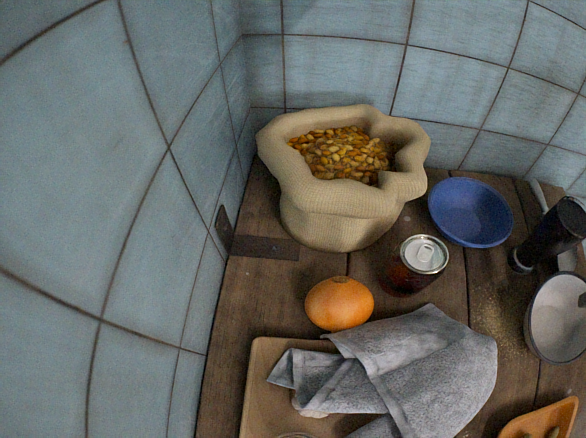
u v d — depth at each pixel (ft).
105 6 0.365
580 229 0.981
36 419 0.264
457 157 1.790
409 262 1.131
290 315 1.339
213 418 1.057
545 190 1.712
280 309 1.355
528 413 0.843
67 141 0.413
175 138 0.819
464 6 0.891
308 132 1.334
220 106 1.146
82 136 0.448
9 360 0.269
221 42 0.997
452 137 1.649
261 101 1.591
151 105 0.655
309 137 1.313
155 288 0.787
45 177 0.378
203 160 1.063
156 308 0.792
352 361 1.073
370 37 1.165
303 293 1.396
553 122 1.349
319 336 1.281
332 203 1.060
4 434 0.168
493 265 1.435
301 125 1.277
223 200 1.369
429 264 1.125
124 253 0.631
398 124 1.221
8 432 0.180
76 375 0.421
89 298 0.503
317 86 1.468
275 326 1.311
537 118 1.364
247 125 1.626
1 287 0.291
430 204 1.465
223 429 1.025
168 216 0.844
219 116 1.156
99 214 0.533
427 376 0.893
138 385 0.649
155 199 0.757
